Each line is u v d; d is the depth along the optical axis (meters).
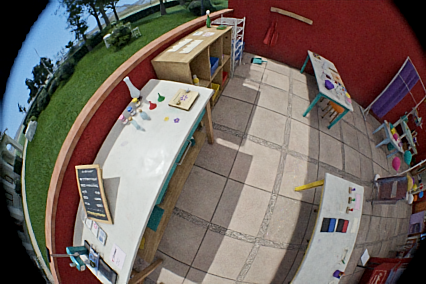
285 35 1.721
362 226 0.883
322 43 1.456
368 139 1.521
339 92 1.065
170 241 1.024
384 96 1.092
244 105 1.725
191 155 1.234
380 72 0.942
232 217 1.151
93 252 0.309
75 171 0.454
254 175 1.330
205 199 1.227
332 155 1.404
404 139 1.160
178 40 0.980
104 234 0.407
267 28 1.727
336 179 0.736
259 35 1.949
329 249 0.507
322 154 1.414
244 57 2.314
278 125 1.592
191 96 0.756
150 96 0.804
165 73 0.897
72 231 0.344
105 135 0.675
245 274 0.866
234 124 1.593
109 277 0.260
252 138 1.514
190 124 0.697
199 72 1.187
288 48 1.941
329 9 0.779
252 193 1.251
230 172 1.347
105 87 0.565
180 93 0.771
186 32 1.010
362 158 1.359
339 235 0.541
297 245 0.971
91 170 0.449
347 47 1.169
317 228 0.600
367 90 1.512
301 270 0.472
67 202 0.365
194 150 1.256
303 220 1.091
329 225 0.582
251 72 2.069
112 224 0.439
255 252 0.981
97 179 0.452
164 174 0.580
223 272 0.884
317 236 0.574
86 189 0.431
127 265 0.351
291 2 1.056
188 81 0.911
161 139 0.659
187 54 0.800
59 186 0.311
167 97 0.791
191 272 0.873
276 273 0.838
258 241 1.034
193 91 0.775
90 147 0.564
